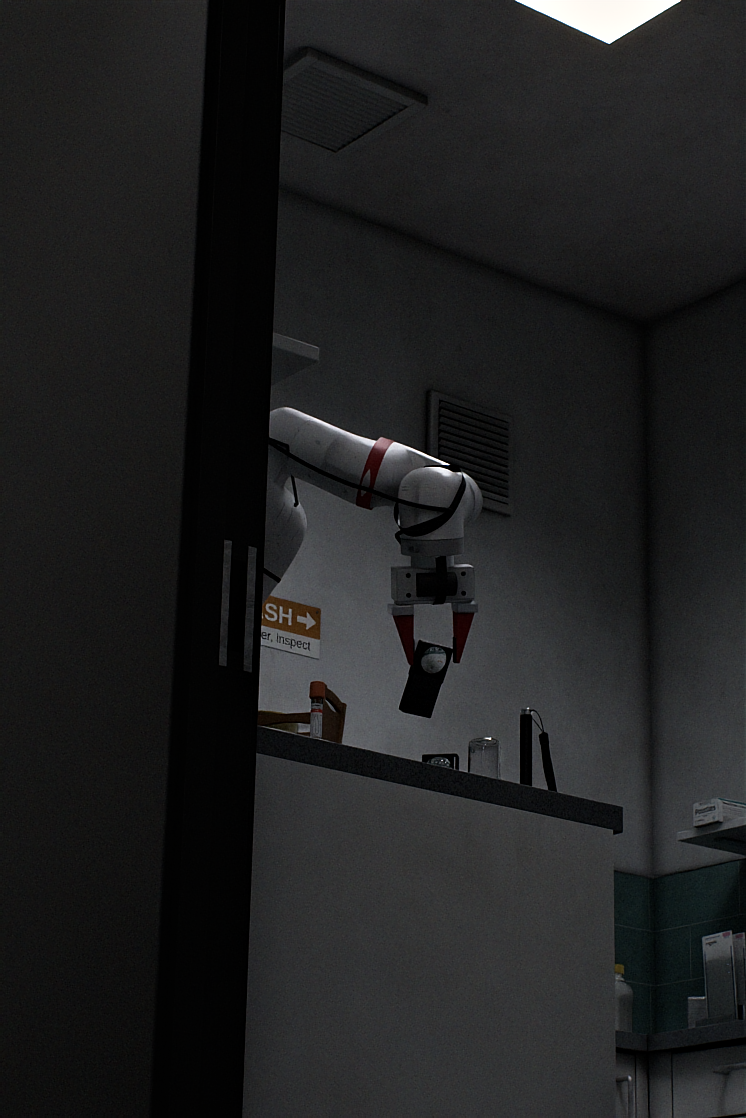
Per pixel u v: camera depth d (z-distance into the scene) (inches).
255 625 95.65
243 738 93.91
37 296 31.46
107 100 33.58
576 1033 107.12
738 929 204.57
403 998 101.77
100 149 33.24
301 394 203.71
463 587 118.04
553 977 107.12
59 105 32.54
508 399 218.49
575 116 195.74
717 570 216.69
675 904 211.22
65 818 30.33
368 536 204.28
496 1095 103.49
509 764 207.50
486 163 203.32
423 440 210.88
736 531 215.84
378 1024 100.64
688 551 220.28
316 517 201.33
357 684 199.52
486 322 219.25
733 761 209.82
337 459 118.79
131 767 31.72
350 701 198.62
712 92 191.77
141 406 33.18
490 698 208.08
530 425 219.37
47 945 29.64
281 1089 96.90
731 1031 169.59
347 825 102.26
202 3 36.21
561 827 109.66
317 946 99.74
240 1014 90.92
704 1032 171.64
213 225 98.88
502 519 214.28
